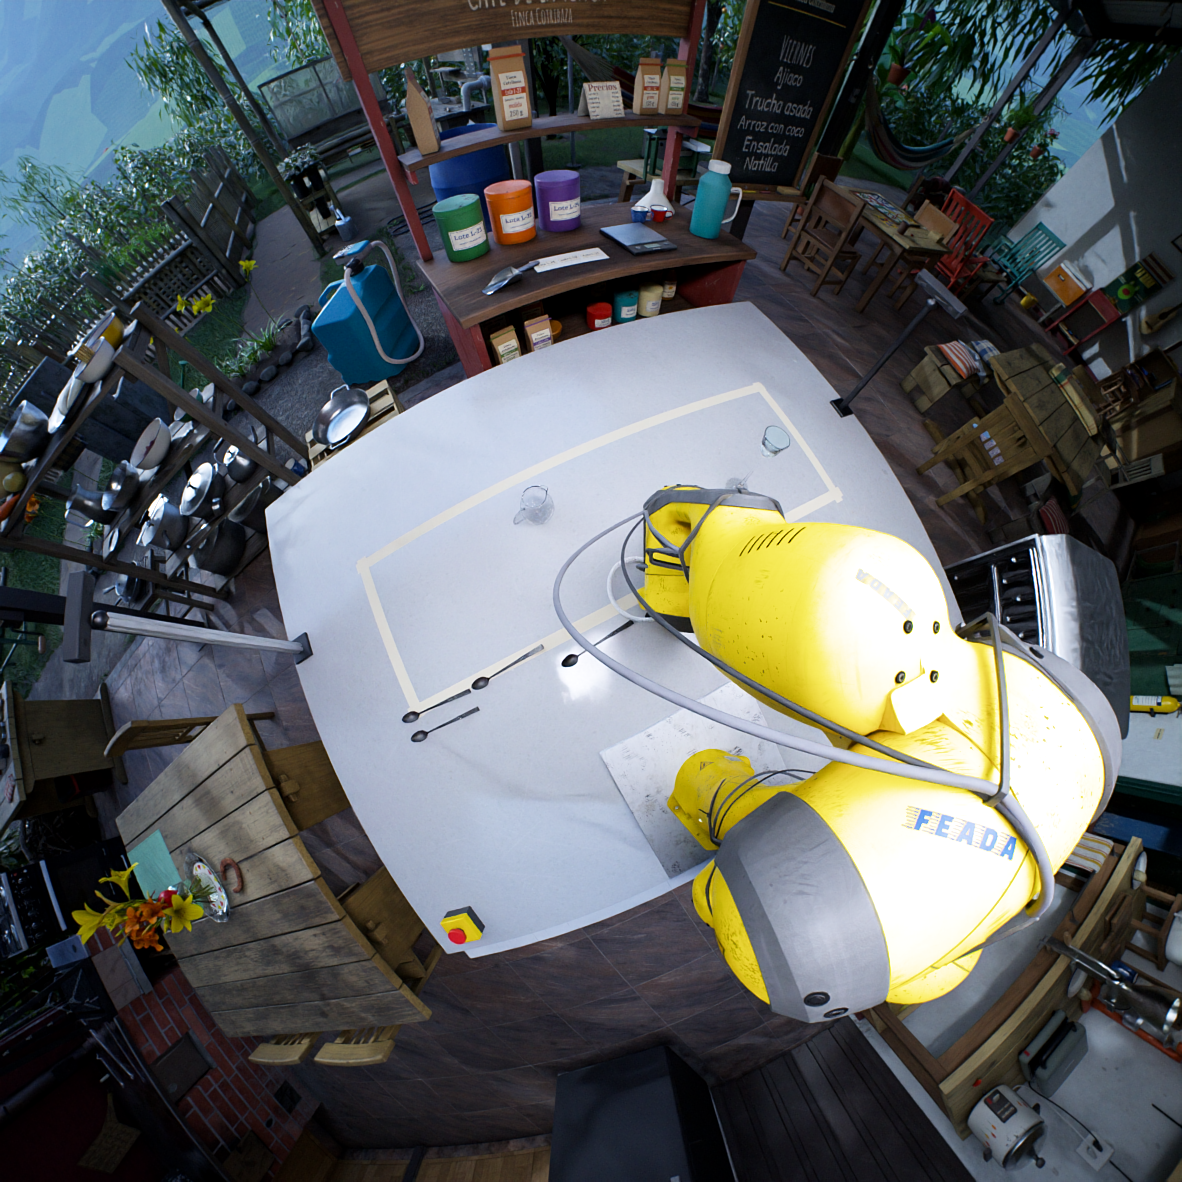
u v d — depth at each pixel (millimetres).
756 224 2039
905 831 76
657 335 859
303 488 805
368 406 1314
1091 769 53
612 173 2209
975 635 123
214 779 685
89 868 887
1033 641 686
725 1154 627
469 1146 964
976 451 1183
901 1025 708
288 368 1794
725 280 958
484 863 681
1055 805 53
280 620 1530
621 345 852
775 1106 827
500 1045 1188
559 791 704
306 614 756
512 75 302
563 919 660
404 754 714
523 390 830
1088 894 538
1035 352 984
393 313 1412
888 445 1657
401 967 892
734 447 805
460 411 824
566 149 2372
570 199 668
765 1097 902
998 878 53
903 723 104
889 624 107
